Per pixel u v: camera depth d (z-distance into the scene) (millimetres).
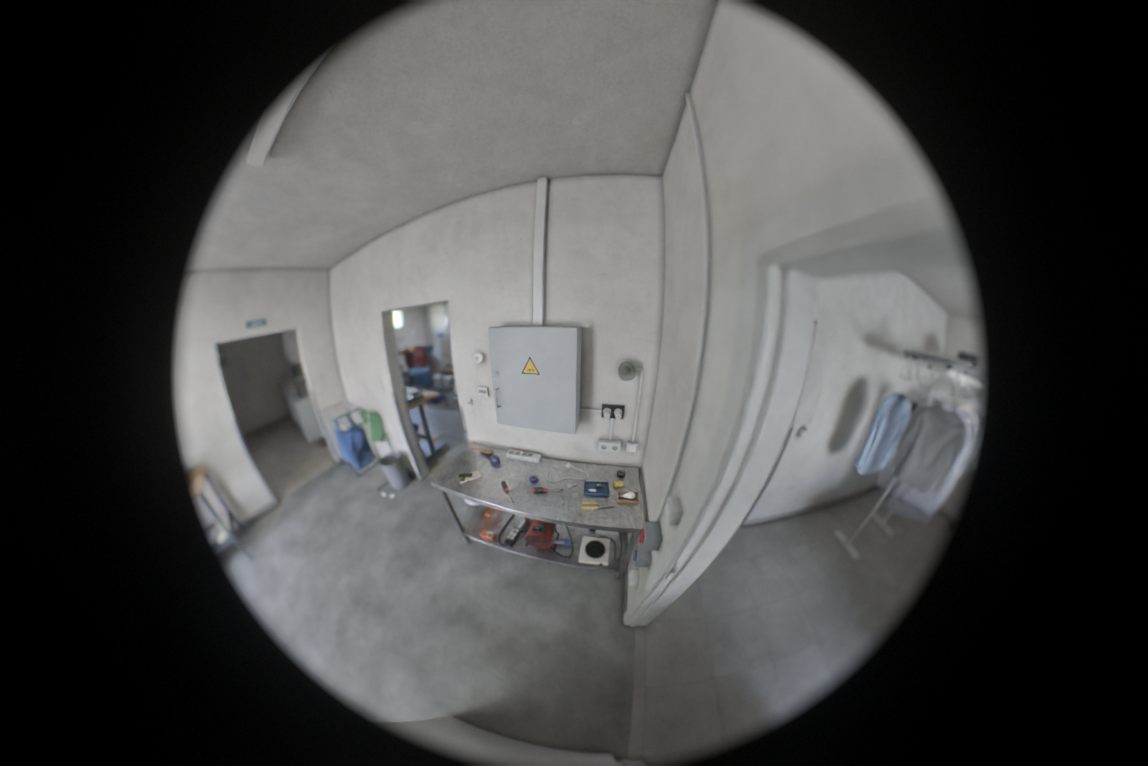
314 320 1430
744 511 407
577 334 1080
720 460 399
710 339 532
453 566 1111
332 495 1264
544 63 245
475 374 1430
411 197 890
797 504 1290
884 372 786
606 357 1244
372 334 1554
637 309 1141
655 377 1226
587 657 588
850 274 161
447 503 1188
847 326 842
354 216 815
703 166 410
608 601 981
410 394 2291
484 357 1371
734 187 306
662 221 976
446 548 1254
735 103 171
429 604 747
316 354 1512
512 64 232
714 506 415
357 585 609
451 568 1089
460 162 711
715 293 490
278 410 1989
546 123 541
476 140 580
